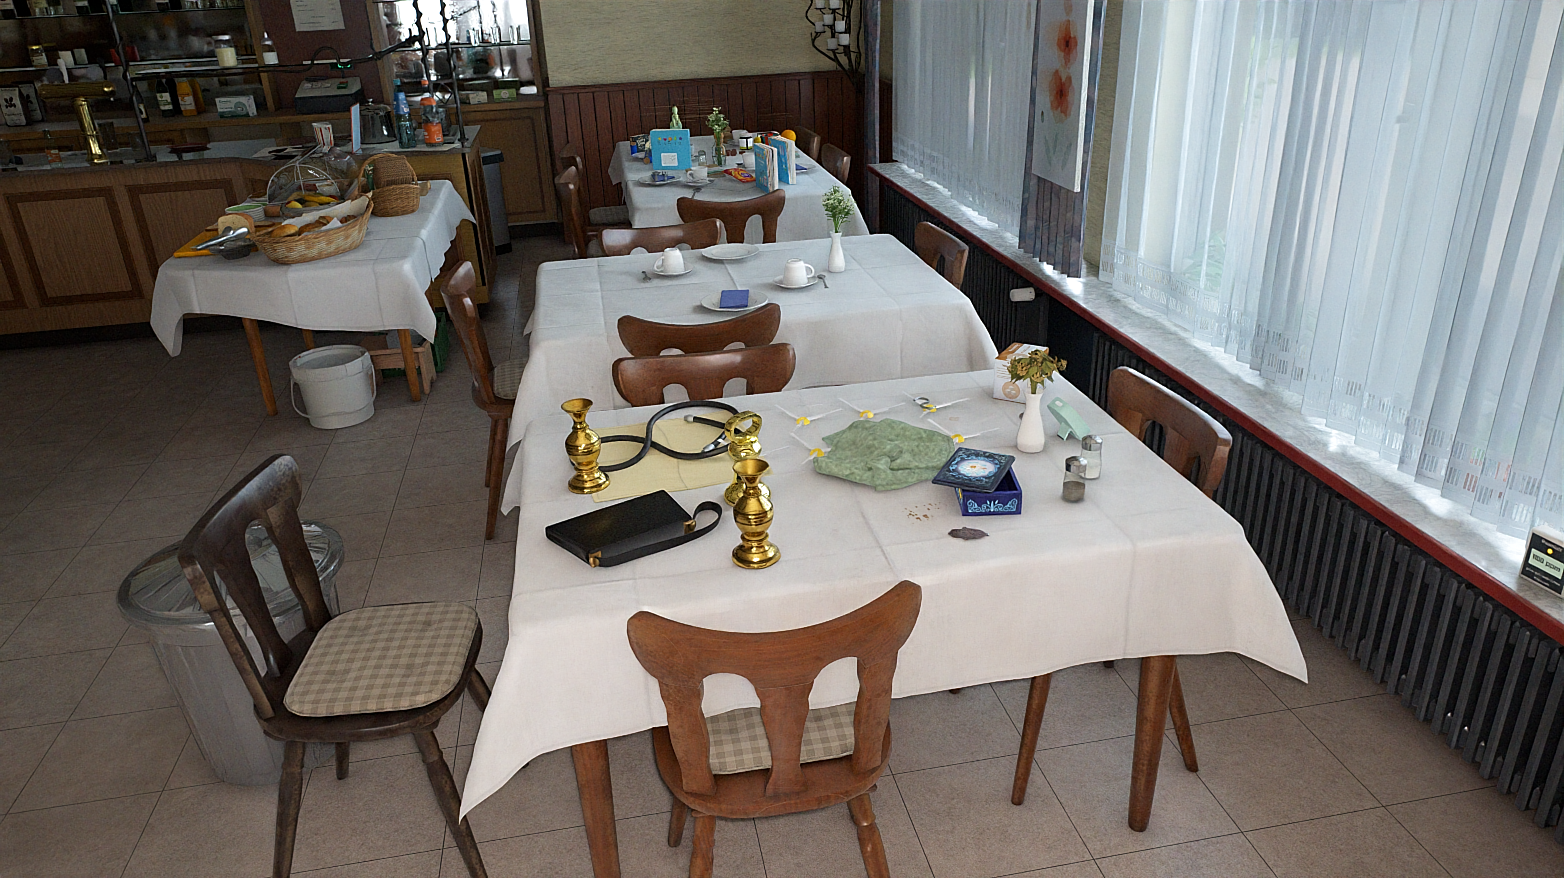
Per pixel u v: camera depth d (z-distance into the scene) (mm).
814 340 3123
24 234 5263
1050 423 2335
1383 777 2362
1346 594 2495
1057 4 3520
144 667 2918
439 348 4908
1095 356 3652
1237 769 2402
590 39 6669
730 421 1980
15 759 2592
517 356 5117
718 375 2700
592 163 6950
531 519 2023
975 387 2543
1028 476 2107
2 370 5217
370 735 1947
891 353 3175
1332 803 2297
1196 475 3097
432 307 5268
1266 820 2261
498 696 1692
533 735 1735
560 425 2427
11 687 2858
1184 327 3330
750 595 1757
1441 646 2224
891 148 6429
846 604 1785
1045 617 1868
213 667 2300
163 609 2246
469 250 5485
